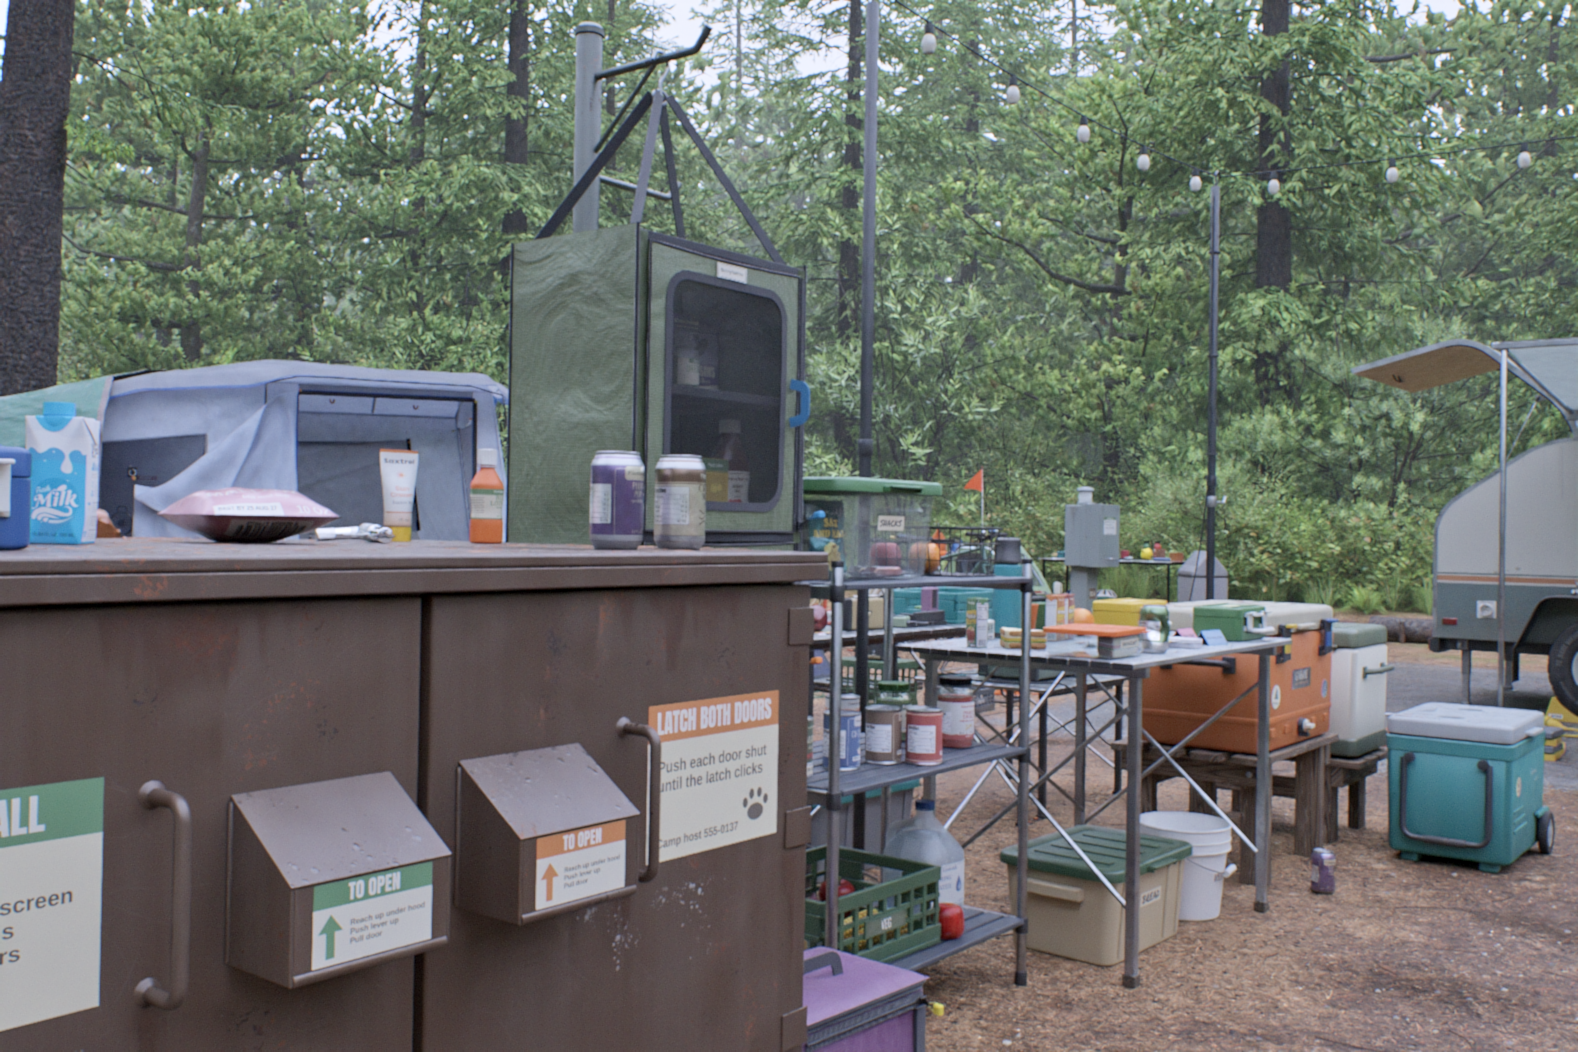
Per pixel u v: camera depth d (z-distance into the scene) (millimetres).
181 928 1090
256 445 8101
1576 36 16496
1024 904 3096
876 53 3547
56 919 1069
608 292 2226
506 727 1417
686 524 1773
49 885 1065
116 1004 1106
